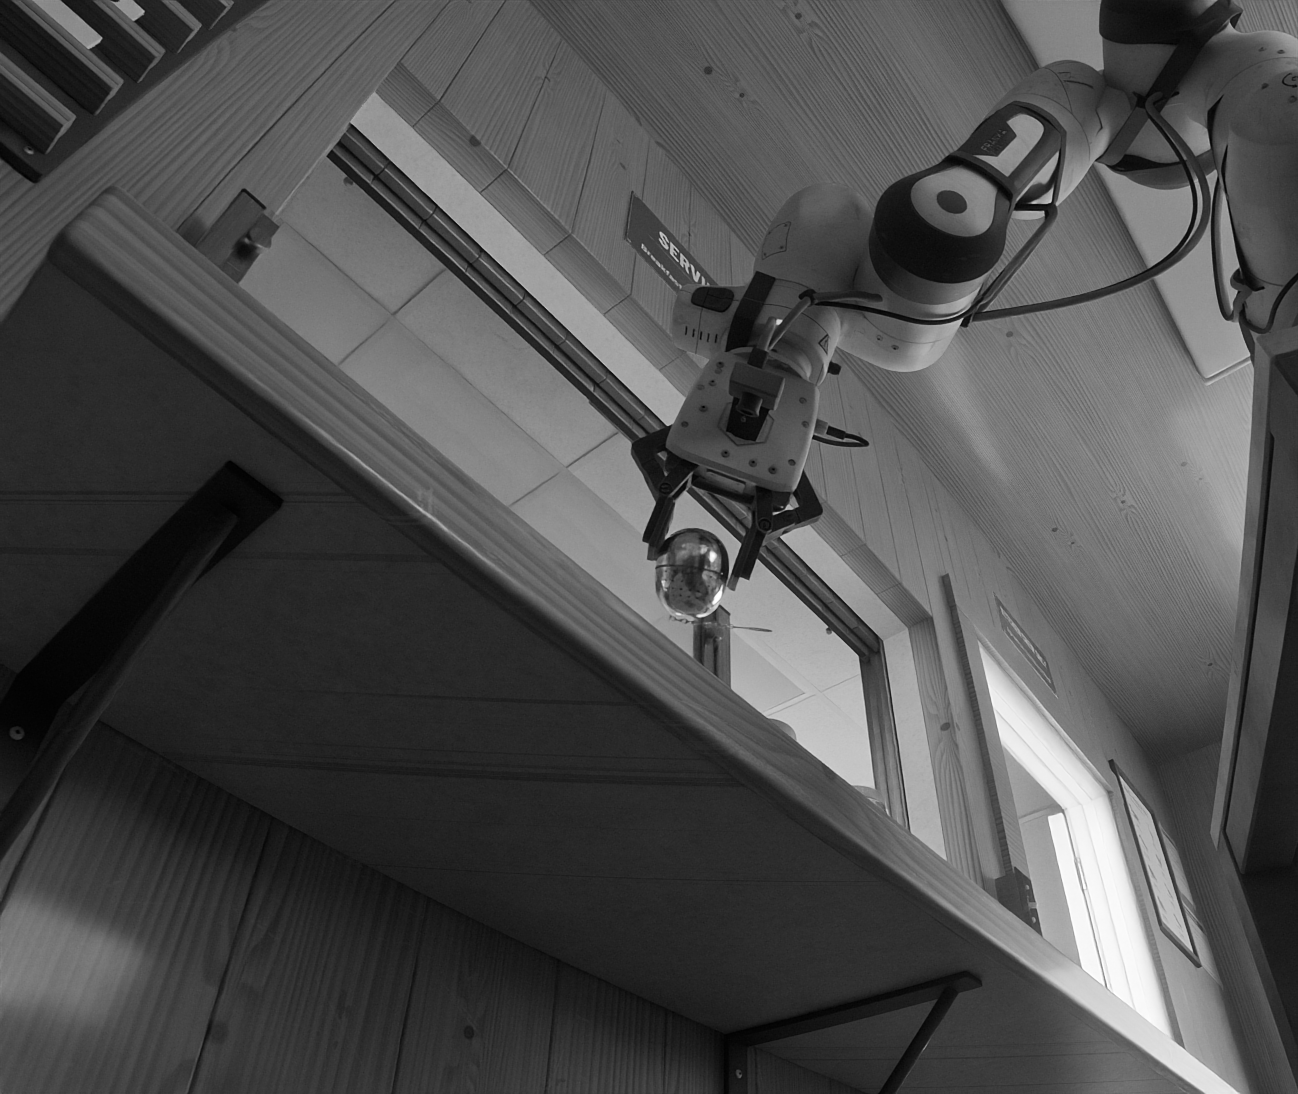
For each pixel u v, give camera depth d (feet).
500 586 1.418
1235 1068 8.301
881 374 7.738
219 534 1.328
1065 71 2.807
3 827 1.229
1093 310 7.208
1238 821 1.669
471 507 1.422
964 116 6.218
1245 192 1.976
